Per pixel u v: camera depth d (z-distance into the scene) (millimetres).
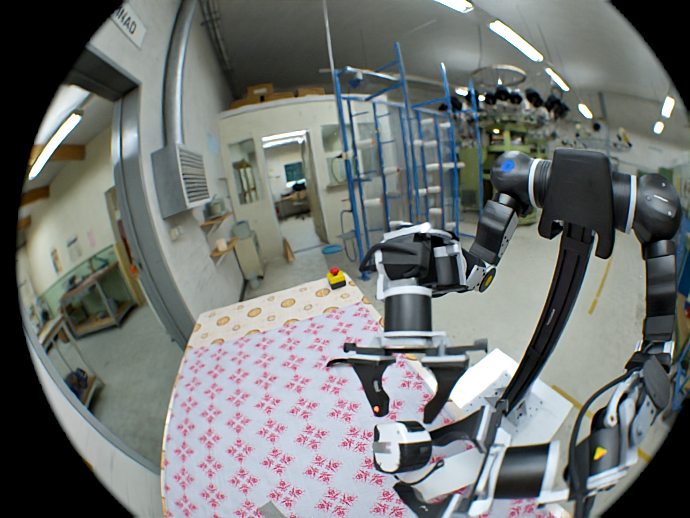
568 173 219
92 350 1003
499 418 150
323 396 453
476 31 2620
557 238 2709
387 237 283
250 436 330
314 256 3317
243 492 187
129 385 861
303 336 672
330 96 2898
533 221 3346
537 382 540
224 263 1987
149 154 709
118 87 281
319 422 383
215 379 484
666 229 70
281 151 6244
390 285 267
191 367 514
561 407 400
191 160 1020
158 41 372
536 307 1496
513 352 1166
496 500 144
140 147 595
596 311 1158
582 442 56
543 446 81
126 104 414
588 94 3452
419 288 227
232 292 2001
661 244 83
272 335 684
